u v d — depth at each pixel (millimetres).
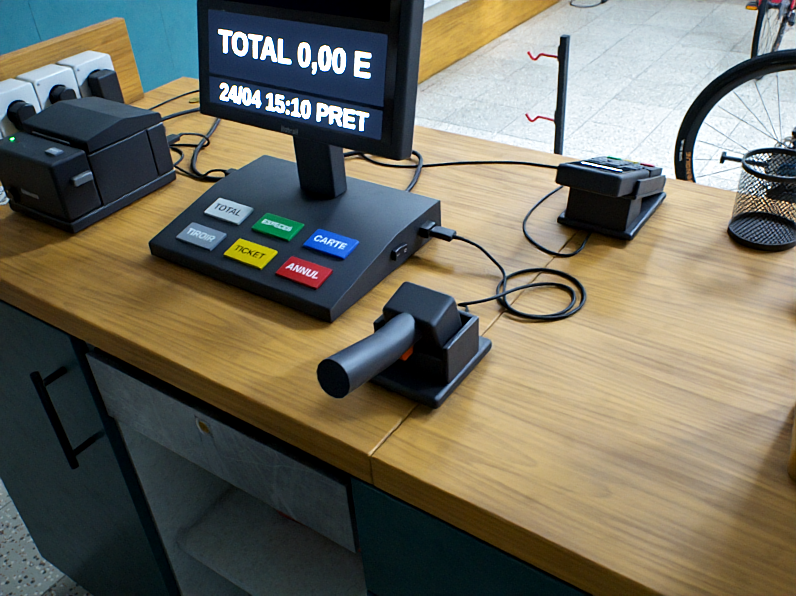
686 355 781
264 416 770
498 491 654
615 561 592
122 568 1333
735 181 2993
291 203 997
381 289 912
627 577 580
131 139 1091
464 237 997
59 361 1010
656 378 756
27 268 1002
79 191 1046
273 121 944
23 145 1060
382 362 675
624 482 654
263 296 906
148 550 1200
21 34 2087
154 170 1140
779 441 680
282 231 954
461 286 906
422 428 721
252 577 1161
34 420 1195
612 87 3872
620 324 829
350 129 880
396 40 813
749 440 683
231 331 863
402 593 794
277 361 815
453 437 709
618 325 828
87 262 1005
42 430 1197
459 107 3785
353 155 1213
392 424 728
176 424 913
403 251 928
